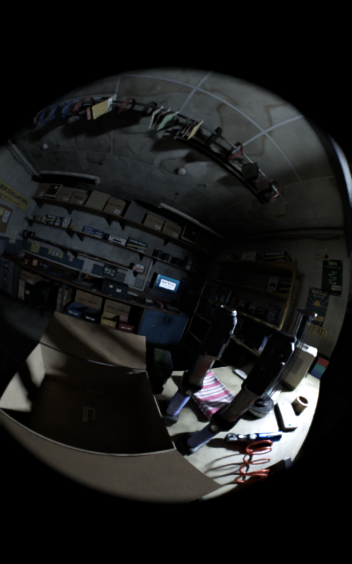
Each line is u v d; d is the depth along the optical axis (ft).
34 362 0.435
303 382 1.189
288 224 3.749
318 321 2.255
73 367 0.669
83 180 3.646
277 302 4.212
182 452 0.337
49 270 5.202
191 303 10.283
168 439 0.321
